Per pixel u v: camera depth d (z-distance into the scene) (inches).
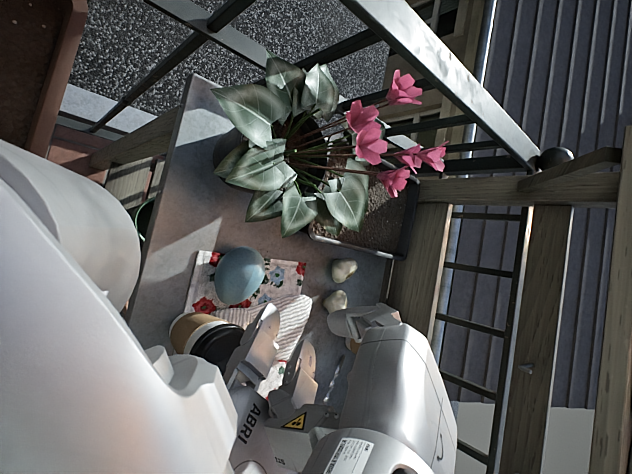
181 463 2.67
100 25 39.48
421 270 25.38
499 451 21.49
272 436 7.47
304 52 59.90
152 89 43.59
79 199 3.32
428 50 13.56
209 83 16.37
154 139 21.35
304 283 21.13
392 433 5.57
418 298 25.06
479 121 17.33
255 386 10.02
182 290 16.03
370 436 5.28
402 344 7.17
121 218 4.17
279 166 12.32
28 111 10.17
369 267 25.35
